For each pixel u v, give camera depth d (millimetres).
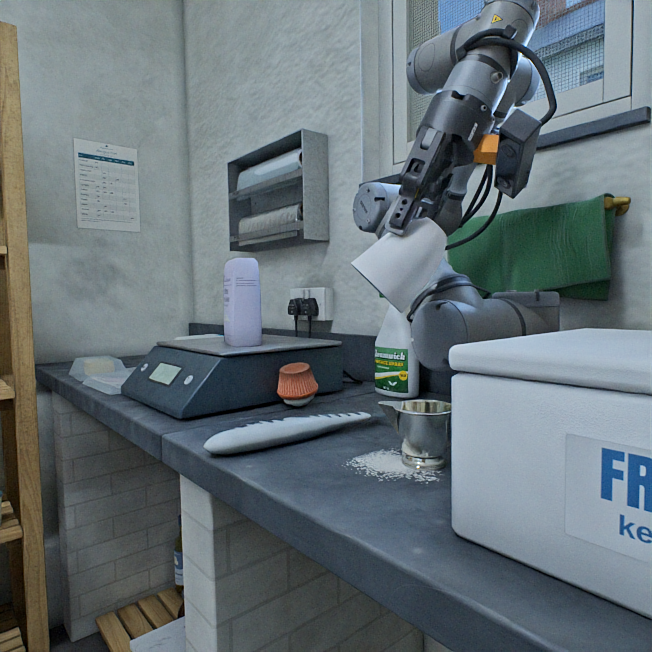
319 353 976
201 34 1737
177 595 1702
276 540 808
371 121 1173
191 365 884
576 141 782
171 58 1819
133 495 1664
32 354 1230
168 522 1749
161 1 1787
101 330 1695
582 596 324
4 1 1479
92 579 1588
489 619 309
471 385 385
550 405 337
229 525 749
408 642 1044
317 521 443
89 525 1575
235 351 850
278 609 816
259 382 886
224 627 750
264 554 793
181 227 1869
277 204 1424
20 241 1204
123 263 1735
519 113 461
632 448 298
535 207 839
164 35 1799
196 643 790
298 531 466
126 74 1717
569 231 742
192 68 1805
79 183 1630
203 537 748
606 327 762
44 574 1266
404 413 557
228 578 751
